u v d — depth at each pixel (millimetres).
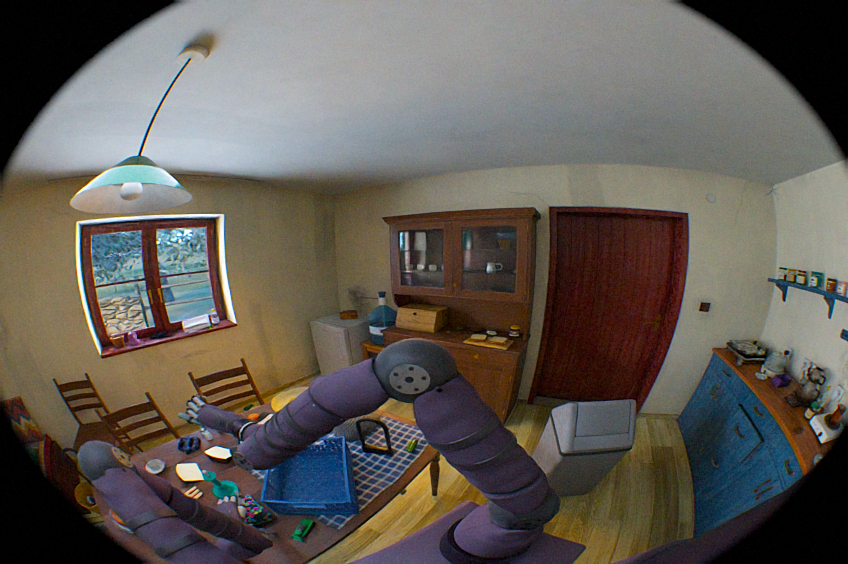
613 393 1781
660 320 1522
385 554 212
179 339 1390
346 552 524
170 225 1381
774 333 768
